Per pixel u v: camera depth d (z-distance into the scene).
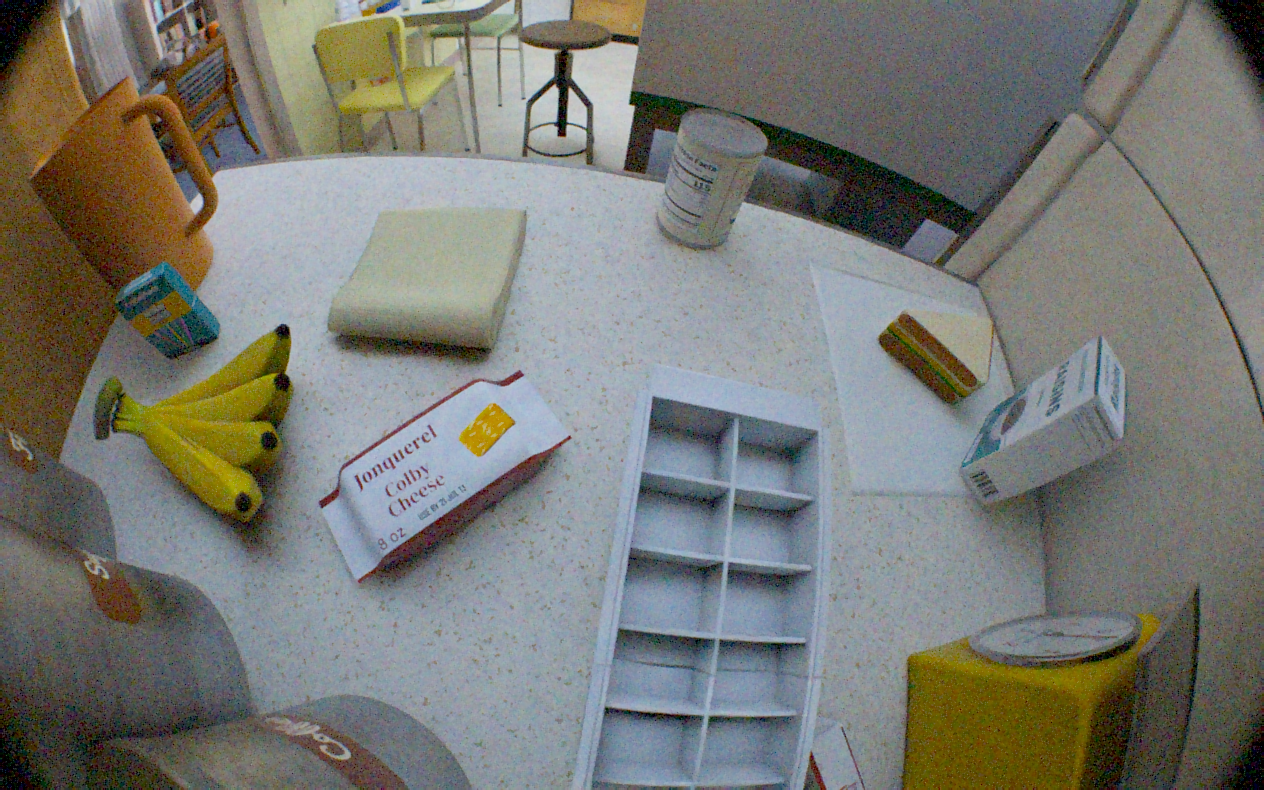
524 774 0.183
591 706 0.174
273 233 0.310
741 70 0.509
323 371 0.263
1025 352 0.356
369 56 0.954
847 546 0.266
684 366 0.305
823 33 0.423
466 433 0.225
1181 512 0.138
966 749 0.154
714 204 0.313
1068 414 0.196
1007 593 0.264
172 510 0.197
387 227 0.298
